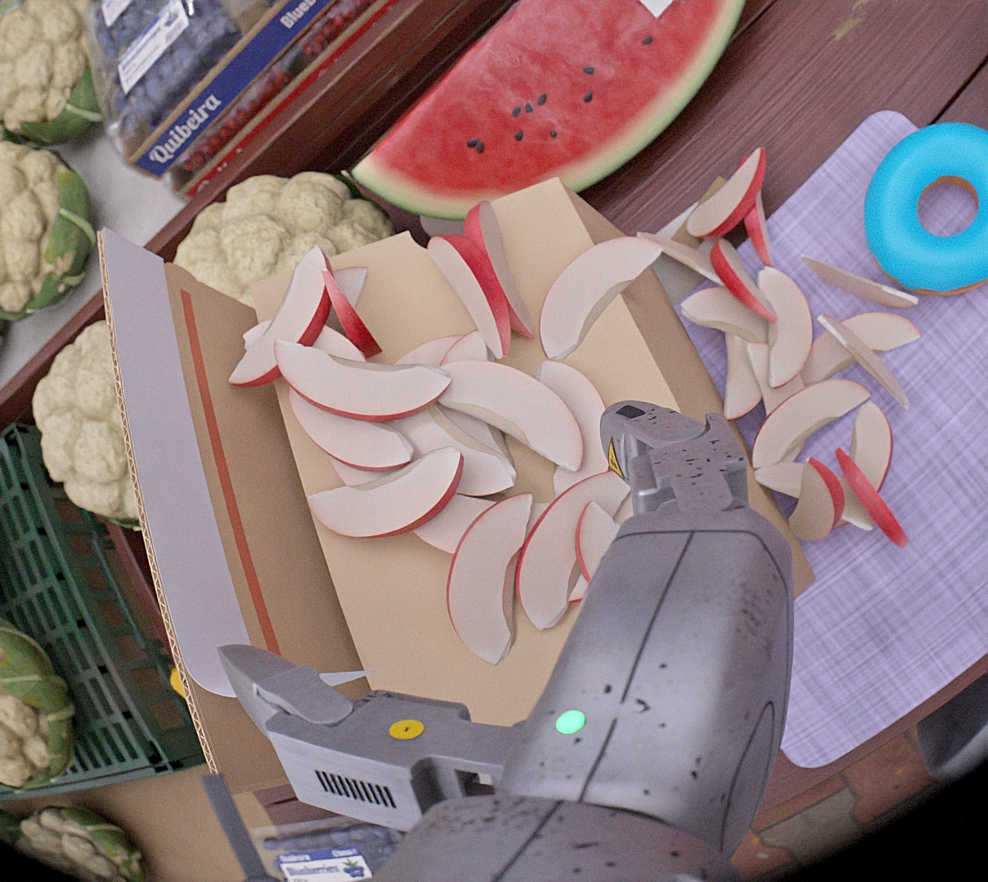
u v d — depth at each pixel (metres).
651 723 0.088
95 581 0.618
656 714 0.090
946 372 0.342
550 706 0.100
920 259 0.352
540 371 0.332
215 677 0.201
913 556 0.299
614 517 0.279
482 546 0.267
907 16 0.453
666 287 0.465
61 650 0.475
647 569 0.124
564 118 0.492
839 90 0.460
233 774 0.171
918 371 0.352
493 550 0.267
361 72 0.612
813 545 0.335
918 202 0.380
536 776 0.085
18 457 0.582
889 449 0.333
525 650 0.248
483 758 0.103
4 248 0.633
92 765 0.413
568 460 0.292
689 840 0.063
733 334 0.410
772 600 0.114
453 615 0.252
